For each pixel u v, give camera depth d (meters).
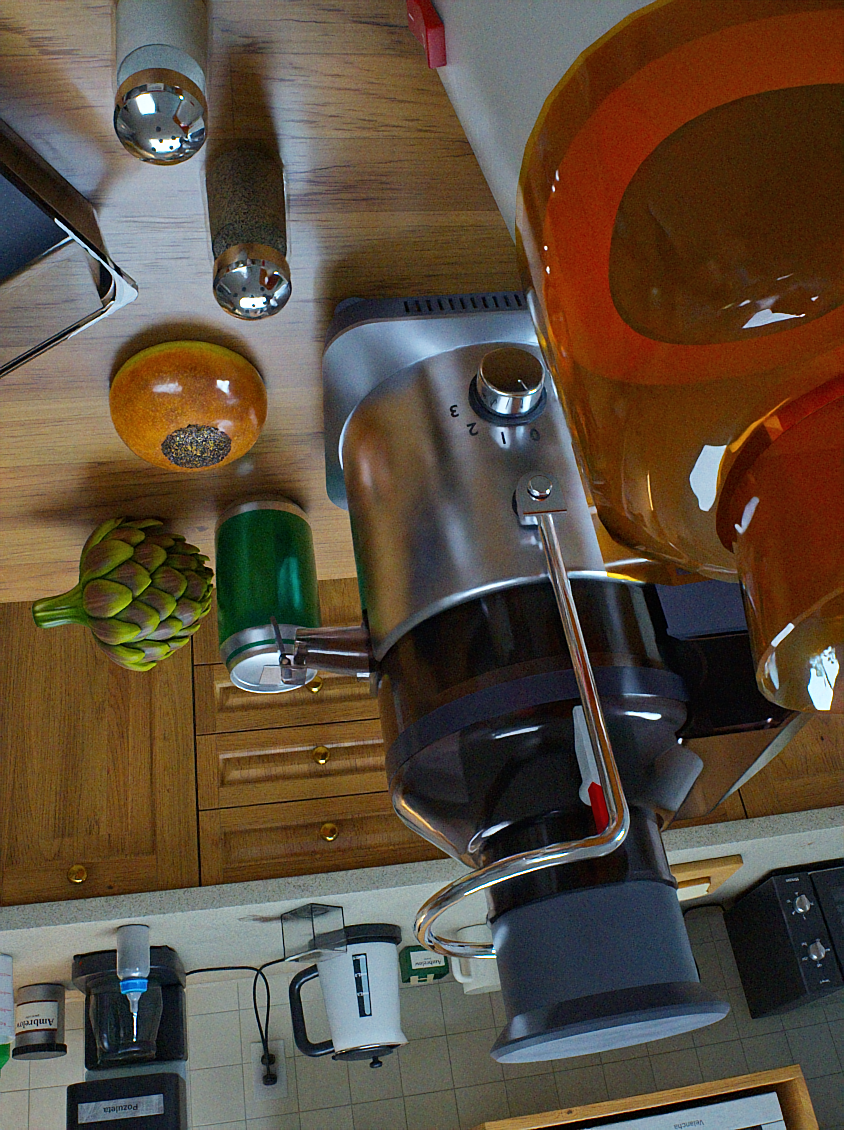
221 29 0.410
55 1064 2.013
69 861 1.696
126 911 1.621
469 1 0.302
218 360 0.550
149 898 1.637
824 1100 2.118
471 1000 2.171
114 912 1.618
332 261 0.523
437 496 0.482
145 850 1.727
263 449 0.640
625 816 0.378
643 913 0.408
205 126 0.359
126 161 0.455
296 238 0.507
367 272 0.532
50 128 0.435
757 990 2.095
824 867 2.105
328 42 0.422
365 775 1.837
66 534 0.683
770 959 2.031
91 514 0.669
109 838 1.727
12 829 1.721
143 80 0.346
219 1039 2.075
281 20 0.411
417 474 0.495
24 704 1.850
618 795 0.382
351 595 2.046
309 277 0.529
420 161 0.479
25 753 1.797
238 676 0.635
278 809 1.785
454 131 0.468
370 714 1.905
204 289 0.525
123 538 0.636
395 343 0.525
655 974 0.394
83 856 1.709
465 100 0.329
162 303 0.528
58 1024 1.911
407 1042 1.821
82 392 0.574
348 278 0.534
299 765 1.836
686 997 0.386
